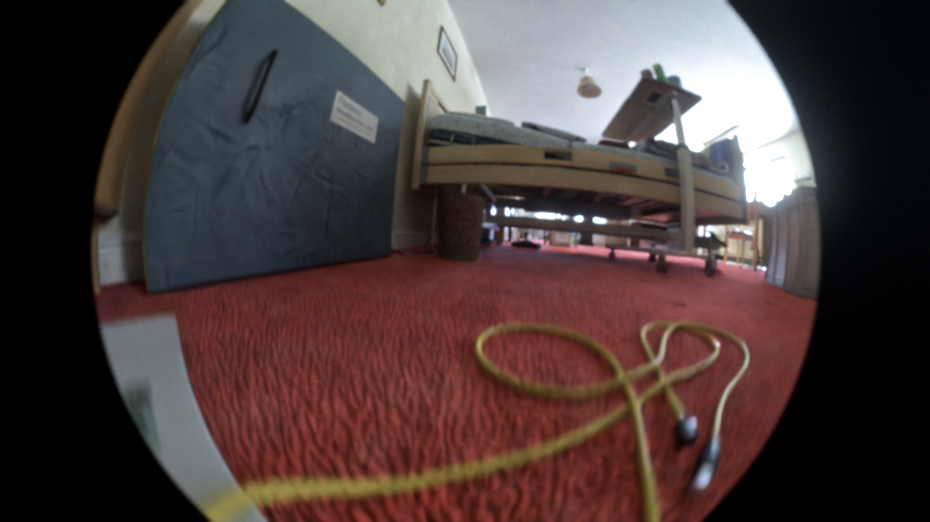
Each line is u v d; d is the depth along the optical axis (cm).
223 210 24.7
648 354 15.5
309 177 43.6
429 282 47.0
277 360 13.2
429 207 157.9
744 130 121.2
